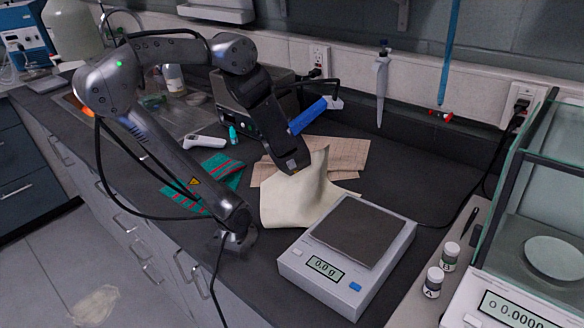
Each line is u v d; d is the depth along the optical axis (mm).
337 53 1048
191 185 645
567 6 672
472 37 820
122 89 471
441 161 994
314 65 1105
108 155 1158
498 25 771
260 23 1276
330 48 1056
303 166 802
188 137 1127
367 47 999
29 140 1967
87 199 1911
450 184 908
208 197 679
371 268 632
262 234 811
